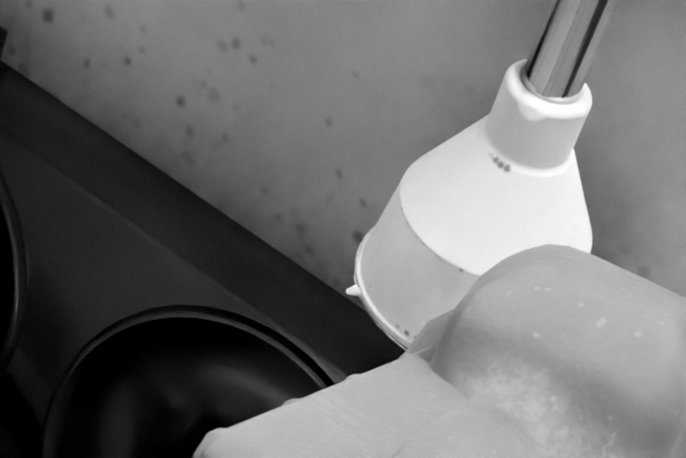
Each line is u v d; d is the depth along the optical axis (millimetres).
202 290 273
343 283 283
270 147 285
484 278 99
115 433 301
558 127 230
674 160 256
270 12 280
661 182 258
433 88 271
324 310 275
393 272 245
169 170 294
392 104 274
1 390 293
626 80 257
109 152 291
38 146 280
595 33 223
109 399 298
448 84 269
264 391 289
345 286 283
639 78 256
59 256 283
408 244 242
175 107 291
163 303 276
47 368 289
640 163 259
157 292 277
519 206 235
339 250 283
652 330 95
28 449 293
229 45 285
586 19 221
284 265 283
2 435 288
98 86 297
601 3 220
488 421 91
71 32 297
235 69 285
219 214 289
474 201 236
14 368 291
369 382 90
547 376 94
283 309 269
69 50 298
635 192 260
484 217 236
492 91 267
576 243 242
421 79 271
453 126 270
